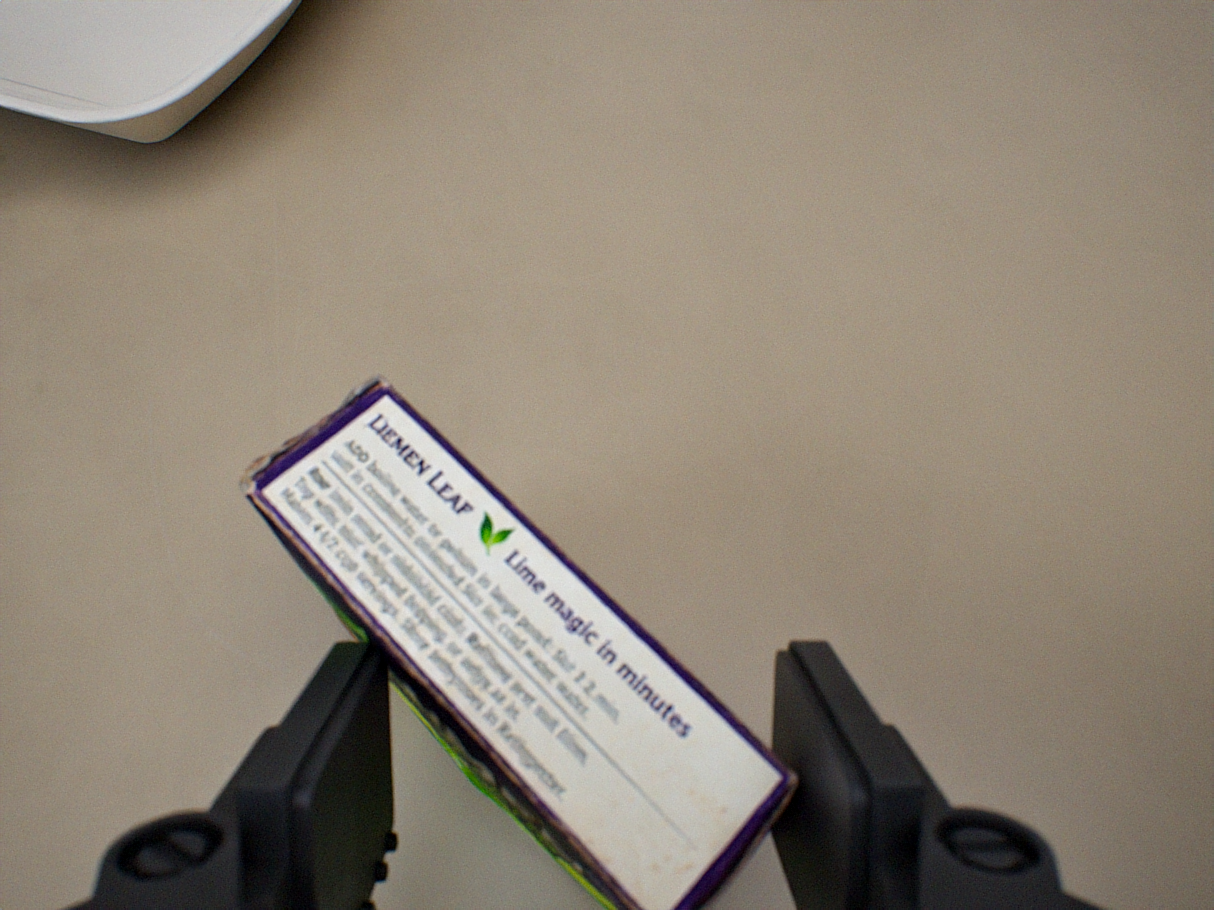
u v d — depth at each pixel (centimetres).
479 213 25.0
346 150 25.9
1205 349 23.9
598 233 24.9
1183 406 22.9
